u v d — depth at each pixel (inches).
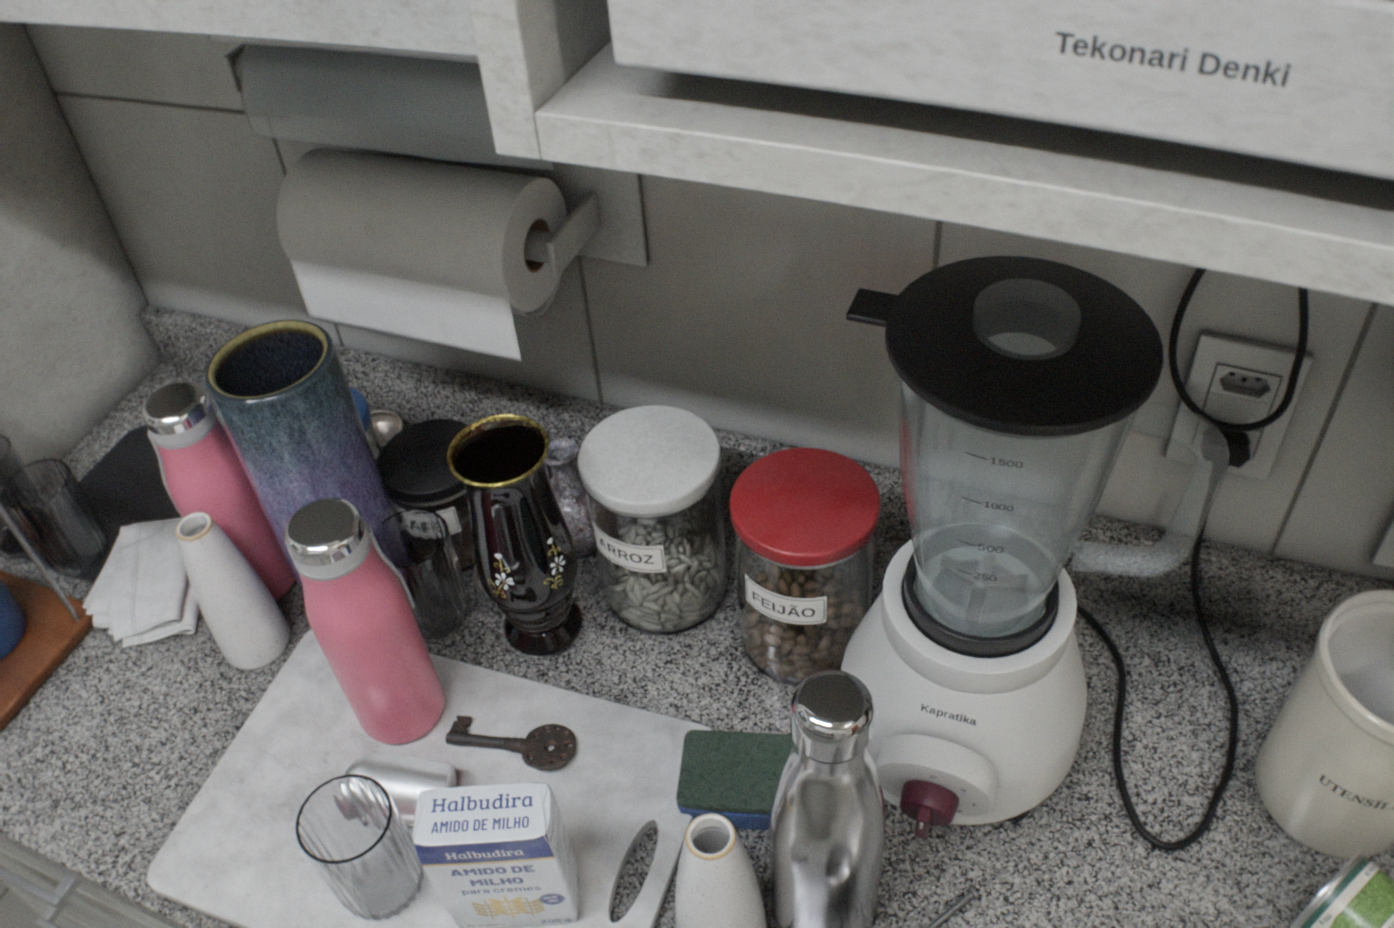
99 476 44.19
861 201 13.38
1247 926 28.89
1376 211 11.73
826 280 34.12
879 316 24.30
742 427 39.82
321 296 36.14
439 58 29.26
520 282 33.35
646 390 40.33
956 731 29.22
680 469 33.52
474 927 29.59
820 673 23.19
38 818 33.15
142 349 48.48
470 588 39.08
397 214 32.95
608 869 30.89
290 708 35.28
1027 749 29.60
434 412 44.39
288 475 32.60
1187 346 30.86
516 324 40.48
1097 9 11.11
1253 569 34.27
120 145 41.77
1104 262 30.10
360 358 44.27
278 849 31.72
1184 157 12.67
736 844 25.63
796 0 12.28
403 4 17.06
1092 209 12.30
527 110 14.24
